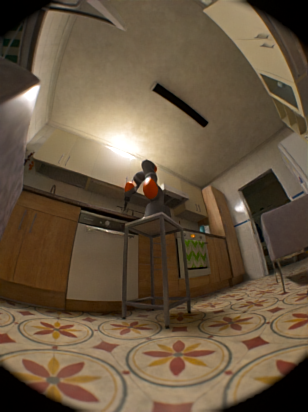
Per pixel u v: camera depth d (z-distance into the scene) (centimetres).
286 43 30.8
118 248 114.4
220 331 41.6
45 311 57.8
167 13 74.6
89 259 96.0
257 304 62.3
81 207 114.3
